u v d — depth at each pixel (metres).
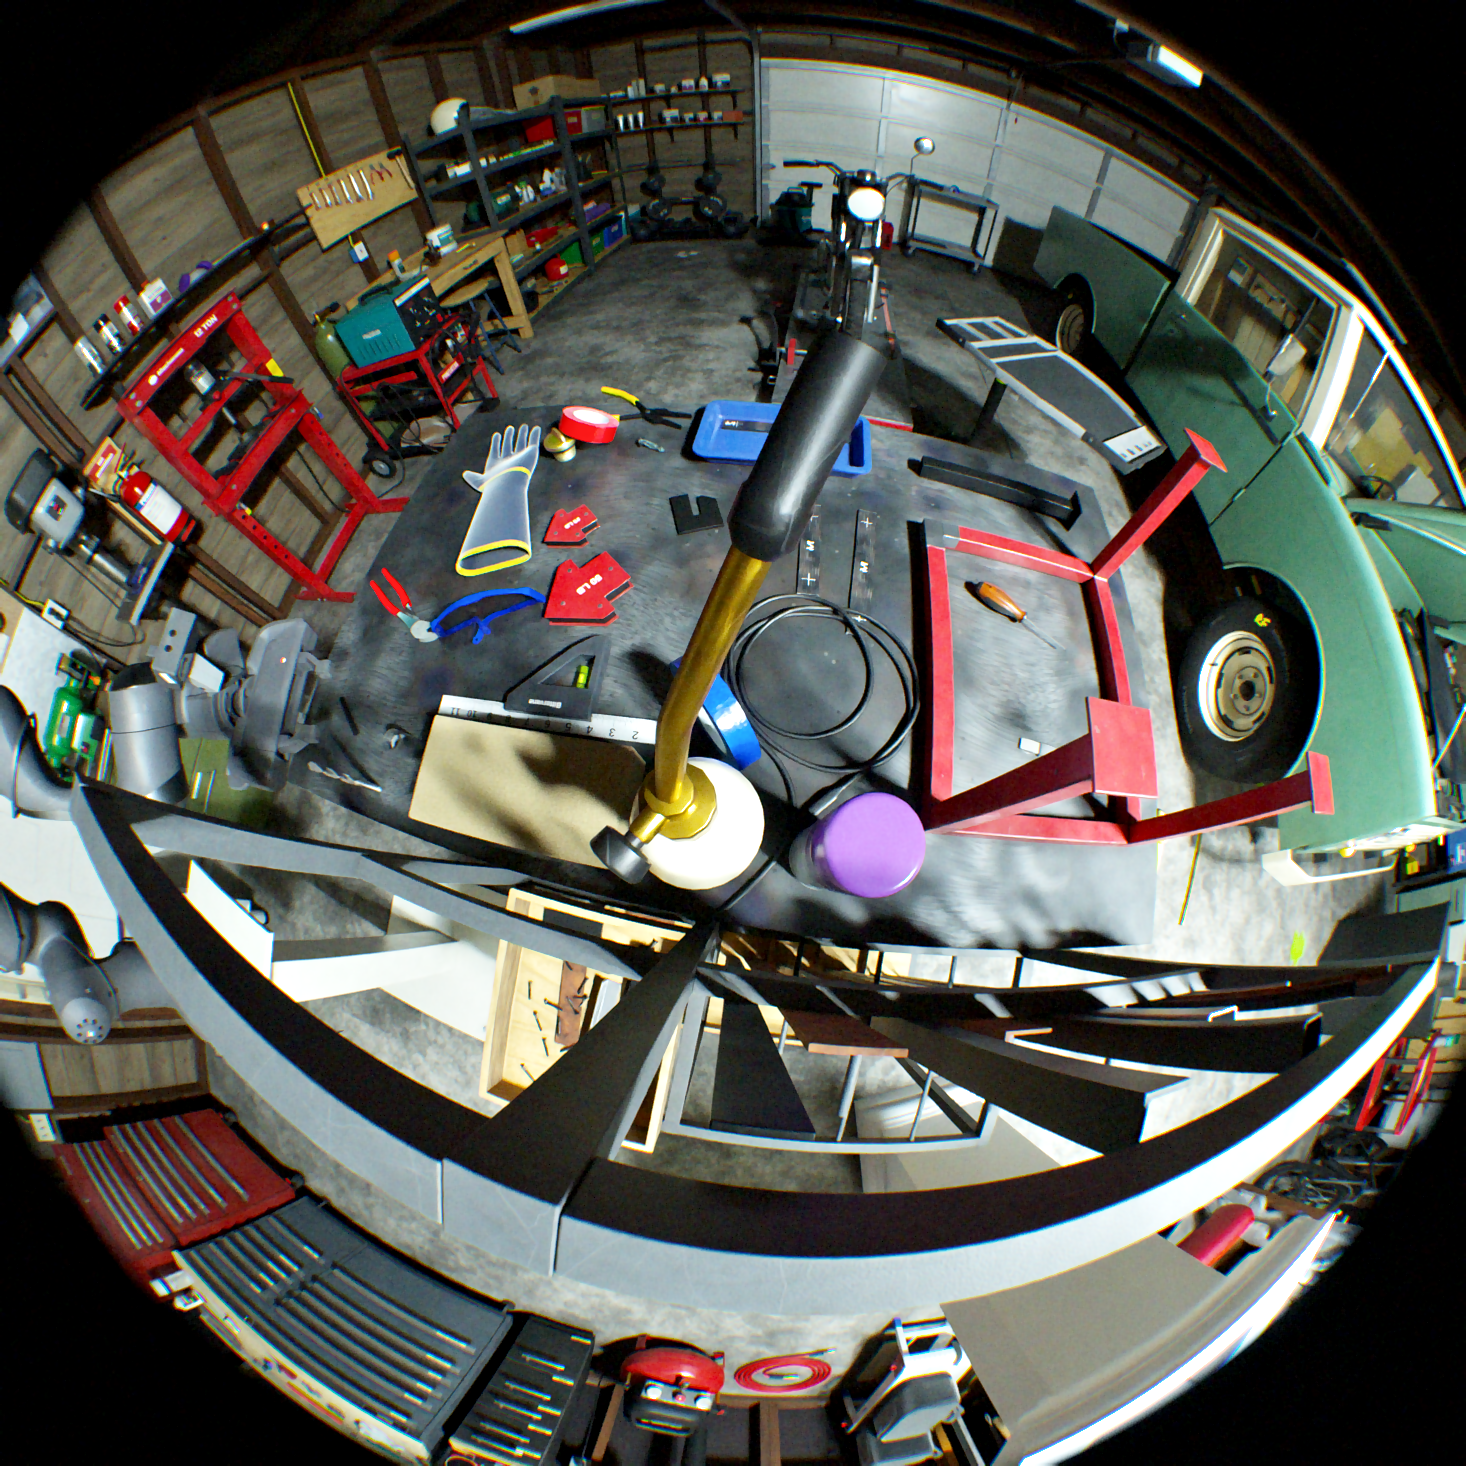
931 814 0.425
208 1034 0.053
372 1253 0.588
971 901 0.423
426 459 2.015
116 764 0.204
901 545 0.573
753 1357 0.565
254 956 0.440
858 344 0.060
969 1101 0.888
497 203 1.579
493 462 0.647
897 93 1.431
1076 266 1.548
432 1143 0.055
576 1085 0.100
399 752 0.463
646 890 0.444
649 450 0.651
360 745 0.507
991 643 0.521
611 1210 0.053
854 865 0.256
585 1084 0.102
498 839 0.401
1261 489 0.785
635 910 0.695
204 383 0.680
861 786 0.471
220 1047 0.052
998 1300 0.214
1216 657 1.177
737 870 0.238
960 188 2.293
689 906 0.437
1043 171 1.691
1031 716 0.487
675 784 0.145
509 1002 0.619
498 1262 0.760
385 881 0.329
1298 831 0.640
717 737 0.469
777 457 0.075
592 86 1.357
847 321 1.416
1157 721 1.375
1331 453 0.451
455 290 1.990
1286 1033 0.065
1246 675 1.045
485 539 0.551
